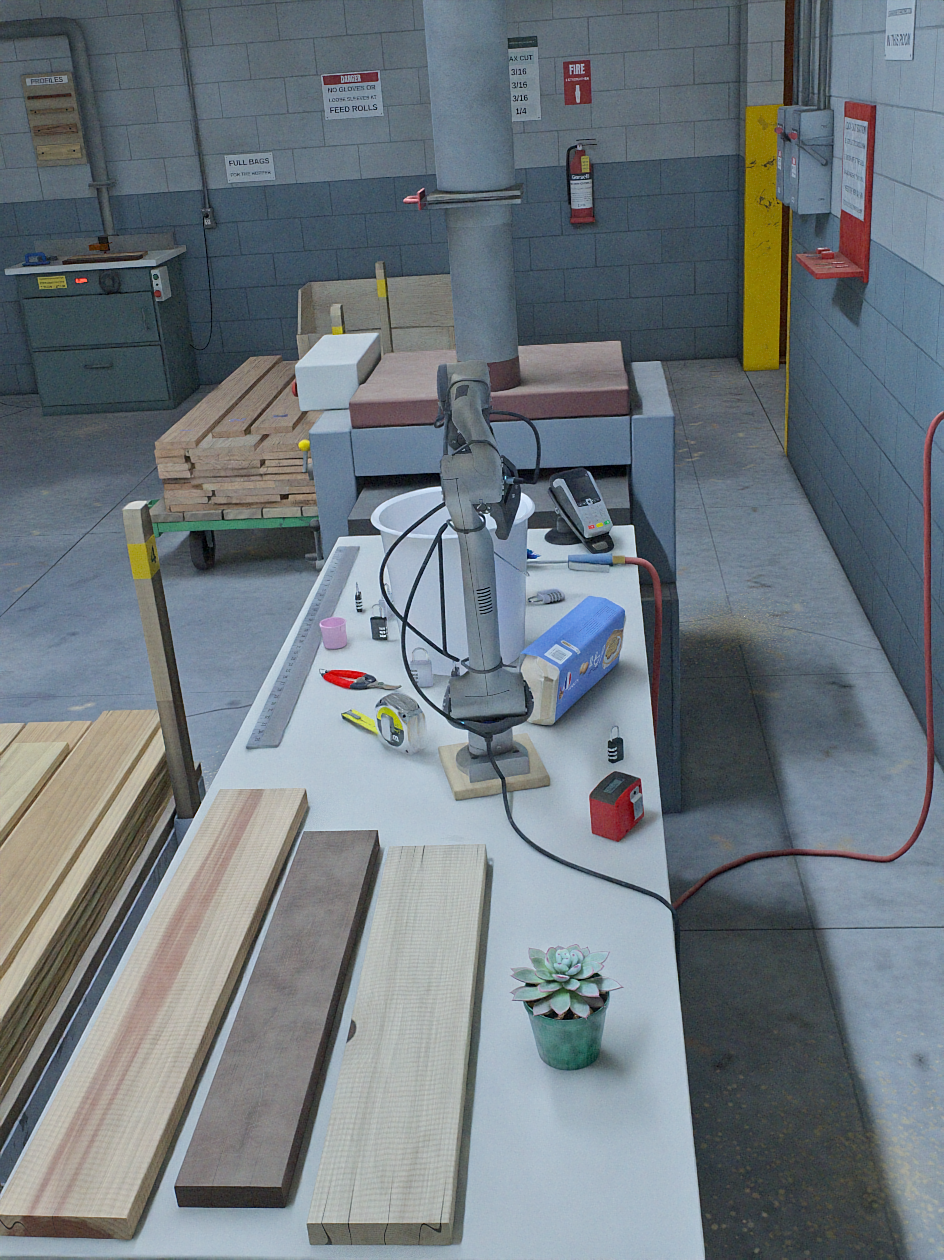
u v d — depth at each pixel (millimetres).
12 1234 1205
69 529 6014
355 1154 1234
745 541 5265
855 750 3664
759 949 2888
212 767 3827
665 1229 1164
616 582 2601
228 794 1876
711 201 8021
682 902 3054
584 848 1735
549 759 1962
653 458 3155
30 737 3067
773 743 3733
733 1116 2442
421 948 1517
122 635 4800
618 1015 1429
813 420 5496
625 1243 1154
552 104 7867
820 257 4597
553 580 2634
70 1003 2359
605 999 1349
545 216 8126
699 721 3885
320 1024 1407
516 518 2315
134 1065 1368
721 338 8344
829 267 4368
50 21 7751
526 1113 1305
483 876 1655
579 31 7698
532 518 3017
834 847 3232
